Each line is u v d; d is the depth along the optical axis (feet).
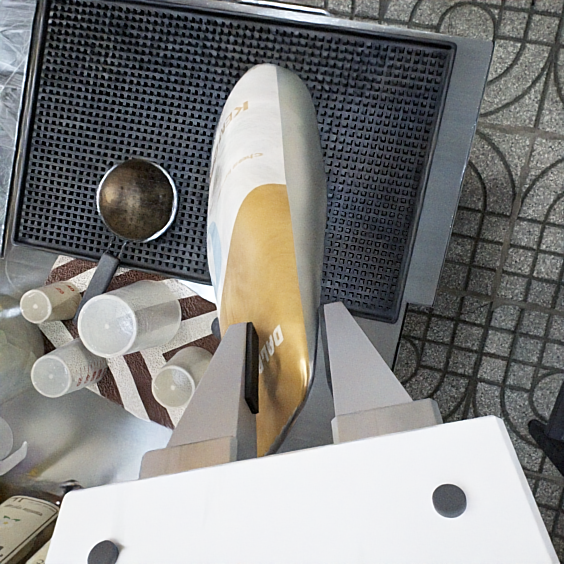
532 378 4.493
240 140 0.800
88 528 0.391
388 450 0.376
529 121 4.332
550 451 3.946
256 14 1.837
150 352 2.018
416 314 4.588
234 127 0.833
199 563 0.352
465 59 1.782
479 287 4.494
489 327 4.509
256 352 0.604
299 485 0.374
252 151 0.771
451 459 0.359
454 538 0.323
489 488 0.339
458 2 4.335
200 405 0.527
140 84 1.938
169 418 2.034
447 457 0.361
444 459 0.361
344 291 1.875
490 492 0.337
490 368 4.536
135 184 1.847
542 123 4.319
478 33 4.333
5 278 2.091
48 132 2.003
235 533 0.360
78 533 0.391
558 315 4.422
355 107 1.812
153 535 0.374
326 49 1.823
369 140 1.838
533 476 4.558
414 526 0.334
